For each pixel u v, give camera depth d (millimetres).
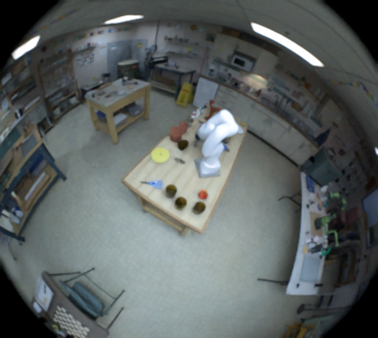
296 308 871
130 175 968
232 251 1558
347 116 1501
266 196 2196
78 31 1092
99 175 1760
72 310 263
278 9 267
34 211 1015
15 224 534
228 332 754
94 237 1265
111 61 2902
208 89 2797
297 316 722
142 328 681
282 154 3058
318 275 738
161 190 959
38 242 803
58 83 1630
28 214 804
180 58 2980
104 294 859
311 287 649
